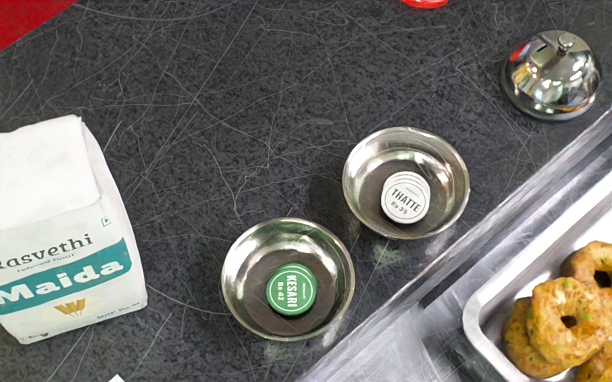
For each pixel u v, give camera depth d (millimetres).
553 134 813
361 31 860
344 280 740
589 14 869
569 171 960
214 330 736
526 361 853
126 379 719
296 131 814
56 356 727
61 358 727
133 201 785
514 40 856
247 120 819
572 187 960
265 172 797
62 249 609
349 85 835
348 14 868
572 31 860
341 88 833
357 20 865
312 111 823
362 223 777
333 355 736
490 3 874
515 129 816
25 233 588
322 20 865
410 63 845
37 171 584
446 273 898
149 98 828
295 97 829
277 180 794
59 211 575
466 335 842
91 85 834
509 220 930
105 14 868
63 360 726
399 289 752
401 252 765
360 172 790
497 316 897
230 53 849
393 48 852
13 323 685
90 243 614
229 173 796
